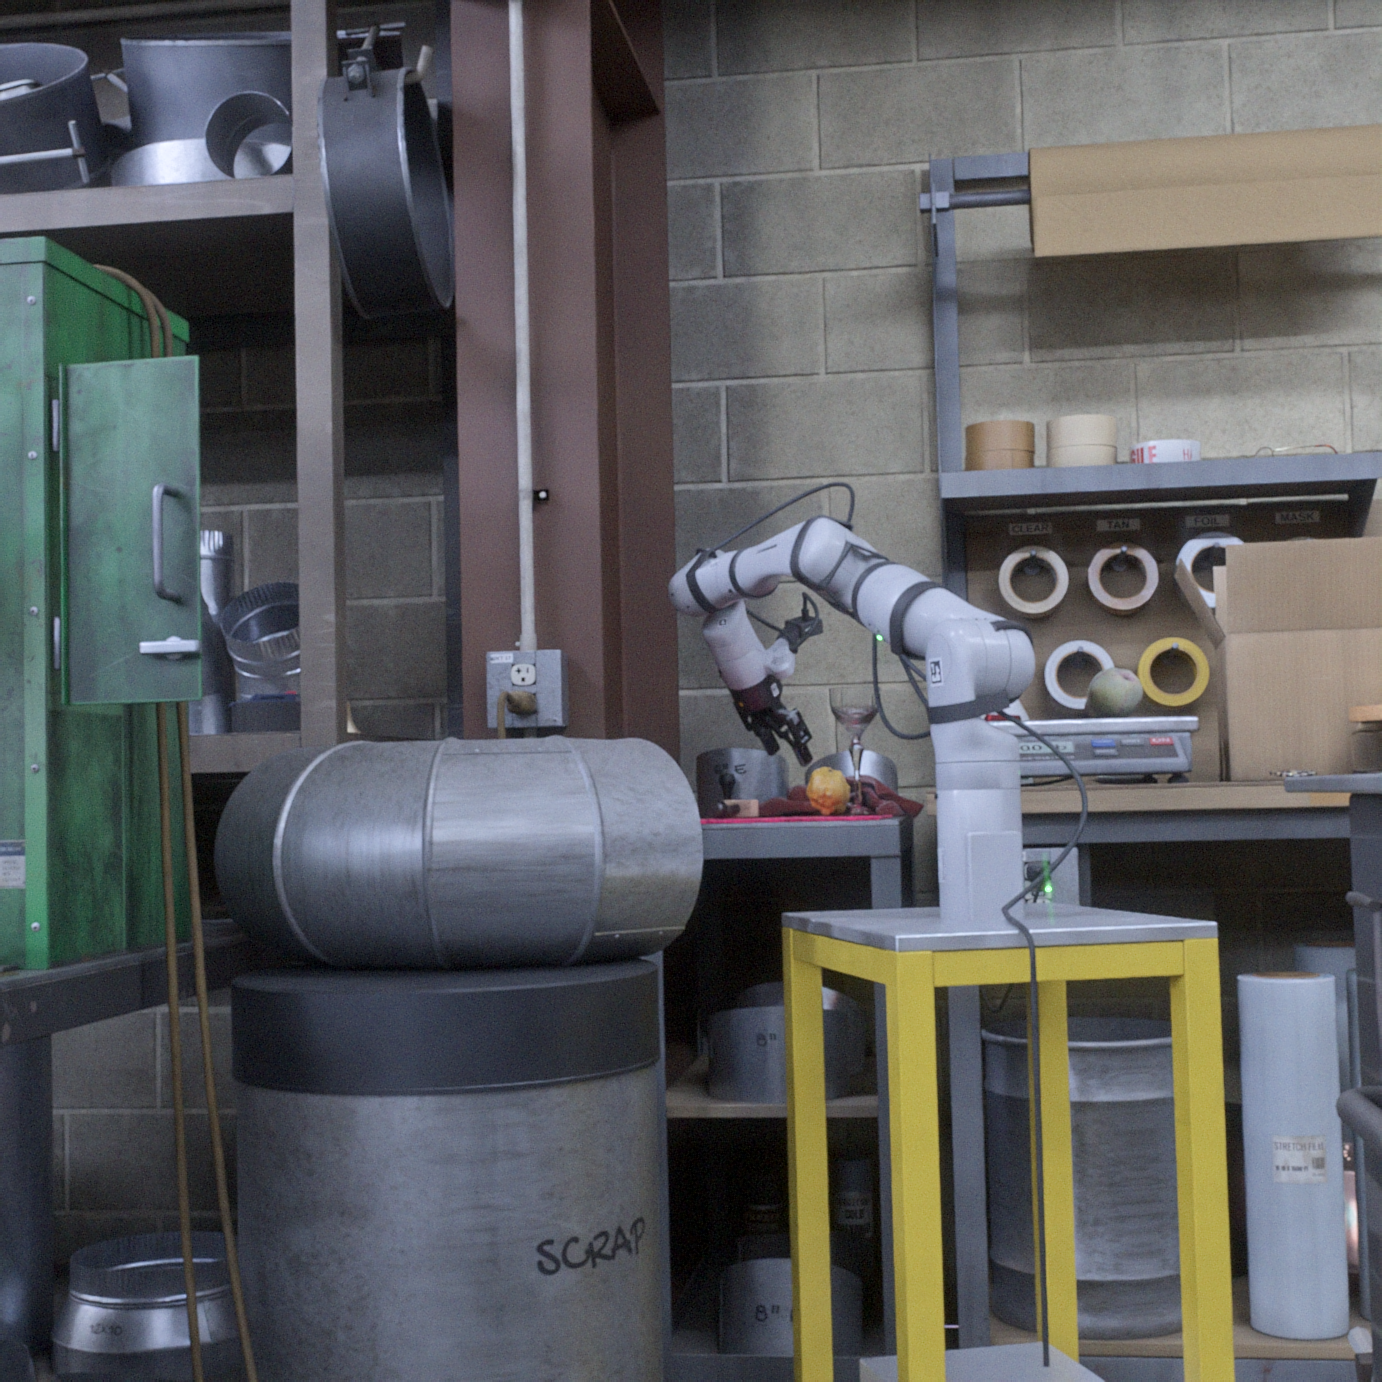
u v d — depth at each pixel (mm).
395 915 2062
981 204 3102
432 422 3458
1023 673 2131
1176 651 3184
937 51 3363
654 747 2213
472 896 2047
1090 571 3186
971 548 3277
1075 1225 2510
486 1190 1911
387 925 2073
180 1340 2716
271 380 3505
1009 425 3091
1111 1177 2504
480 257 2733
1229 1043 3214
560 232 2718
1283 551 2574
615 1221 1995
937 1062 3279
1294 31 3280
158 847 2088
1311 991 2490
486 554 2710
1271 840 3220
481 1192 1909
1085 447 3061
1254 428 3257
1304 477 2954
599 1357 1966
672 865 2129
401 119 2541
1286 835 2477
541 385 2711
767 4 3411
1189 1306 1966
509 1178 1919
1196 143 3010
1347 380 3243
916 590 2276
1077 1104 2513
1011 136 3338
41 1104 2891
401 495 3460
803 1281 2254
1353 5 3267
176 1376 2706
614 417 3370
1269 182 2977
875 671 2403
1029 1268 2543
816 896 3325
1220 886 3228
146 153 2877
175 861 2132
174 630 1840
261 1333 1979
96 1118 3484
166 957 1992
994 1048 2612
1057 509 3297
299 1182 1941
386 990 1919
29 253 1868
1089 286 3307
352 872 2065
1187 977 1965
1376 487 3224
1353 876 724
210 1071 1983
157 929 2078
